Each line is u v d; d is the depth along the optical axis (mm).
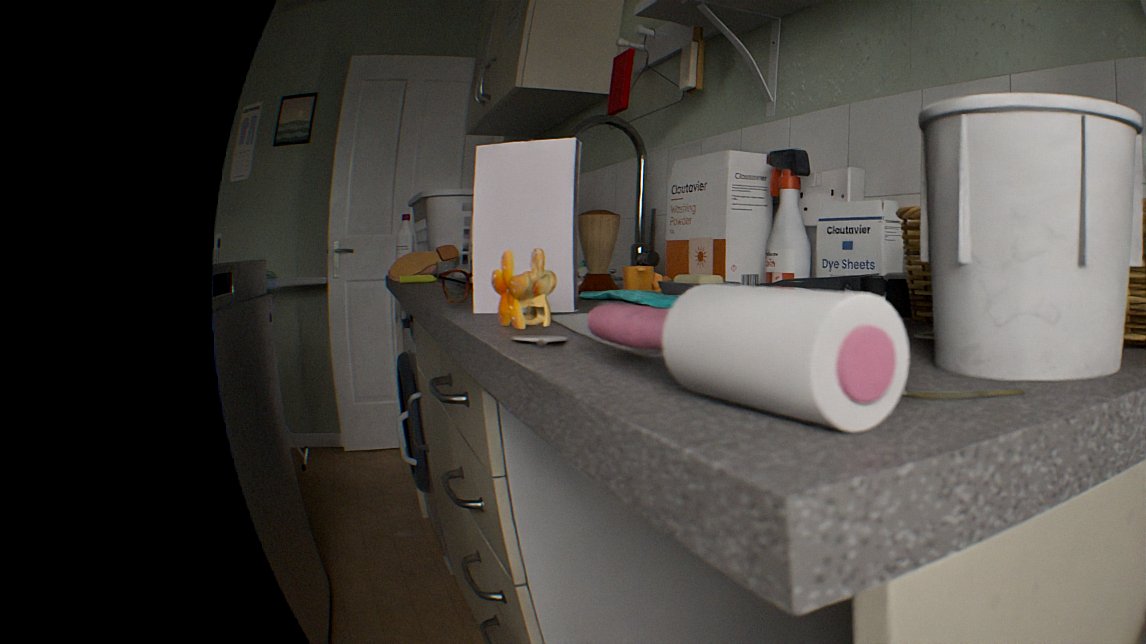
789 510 188
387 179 2544
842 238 942
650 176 1550
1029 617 284
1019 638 280
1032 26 854
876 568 214
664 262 1502
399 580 1406
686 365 296
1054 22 831
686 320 297
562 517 715
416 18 2598
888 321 273
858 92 1073
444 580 1520
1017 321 371
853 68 1080
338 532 1514
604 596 749
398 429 1496
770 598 197
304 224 2217
